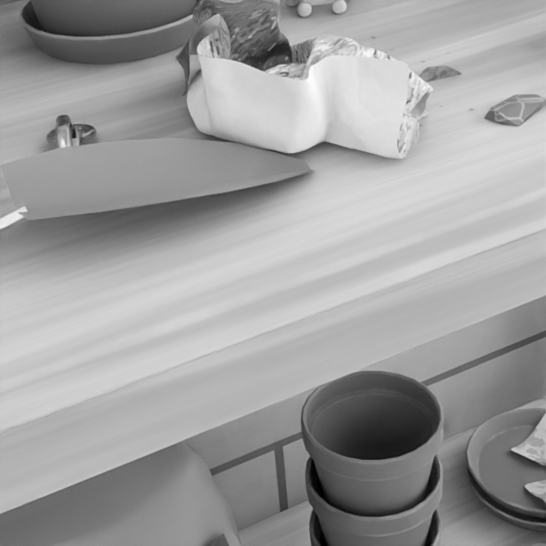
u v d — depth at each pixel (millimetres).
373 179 549
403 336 576
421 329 580
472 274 579
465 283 580
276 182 554
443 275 569
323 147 583
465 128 589
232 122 569
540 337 1320
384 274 502
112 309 470
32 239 525
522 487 1134
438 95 626
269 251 500
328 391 971
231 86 561
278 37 616
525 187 531
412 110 597
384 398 983
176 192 521
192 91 613
